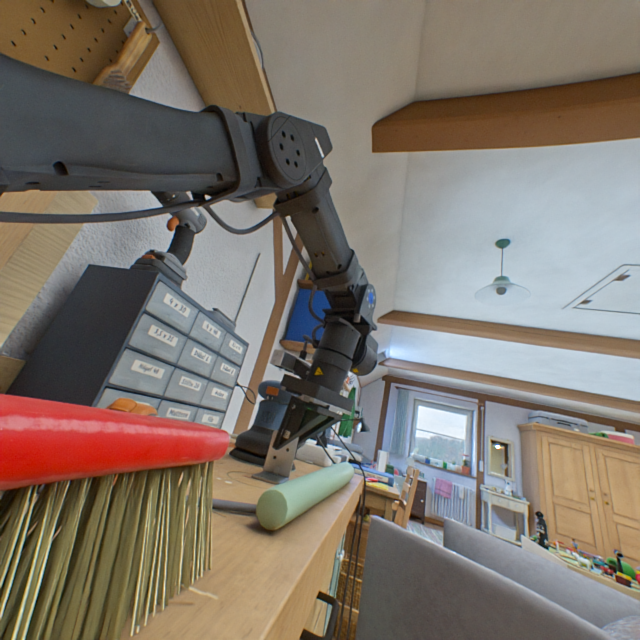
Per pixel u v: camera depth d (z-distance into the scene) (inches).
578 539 174.94
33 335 20.15
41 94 5.91
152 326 19.73
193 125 8.53
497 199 70.44
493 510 204.50
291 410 17.41
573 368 150.99
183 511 5.18
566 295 98.15
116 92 7.06
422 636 34.45
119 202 24.30
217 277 37.95
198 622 4.36
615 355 117.27
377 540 41.47
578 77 48.46
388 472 101.88
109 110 6.80
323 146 13.20
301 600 6.70
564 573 46.22
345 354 17.00
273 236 51.49
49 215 7.72
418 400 247.50
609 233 73.03
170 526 4.90
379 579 39.46
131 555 4.00
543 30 44.68
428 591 35.50
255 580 5.72
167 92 27.39
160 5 25.34
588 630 27.74
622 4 41.98
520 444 215.76
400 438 228.39
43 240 13.76
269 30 39.05
